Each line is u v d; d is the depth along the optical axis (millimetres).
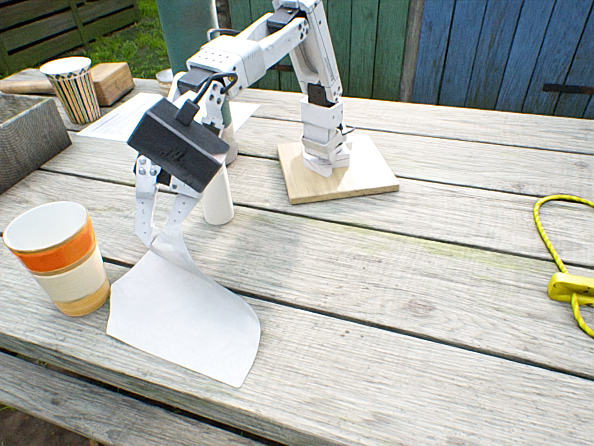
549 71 1907
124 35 4153
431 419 358
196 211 602
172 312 460
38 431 1119
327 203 603
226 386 390
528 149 693
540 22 1807
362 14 2021
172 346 425
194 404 397
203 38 559
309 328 436
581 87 1901
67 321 458
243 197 624
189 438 830
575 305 428
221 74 318
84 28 3880
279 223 573
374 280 484
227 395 383
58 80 780
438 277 483
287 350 417
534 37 1848
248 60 405
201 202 619
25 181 687
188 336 433
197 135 327
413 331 429
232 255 527
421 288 471
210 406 387
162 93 923
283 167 659
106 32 4131
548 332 419
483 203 587
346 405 371
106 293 475
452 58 2008
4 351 1063
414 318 440
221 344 424
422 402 370
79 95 808
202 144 321
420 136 744
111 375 422
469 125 767
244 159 710
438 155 692
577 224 544
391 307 453
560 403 363
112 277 507
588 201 570
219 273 504
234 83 372
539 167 650
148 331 440
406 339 420
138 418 866
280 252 528
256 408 372
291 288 480
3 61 3229
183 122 323
